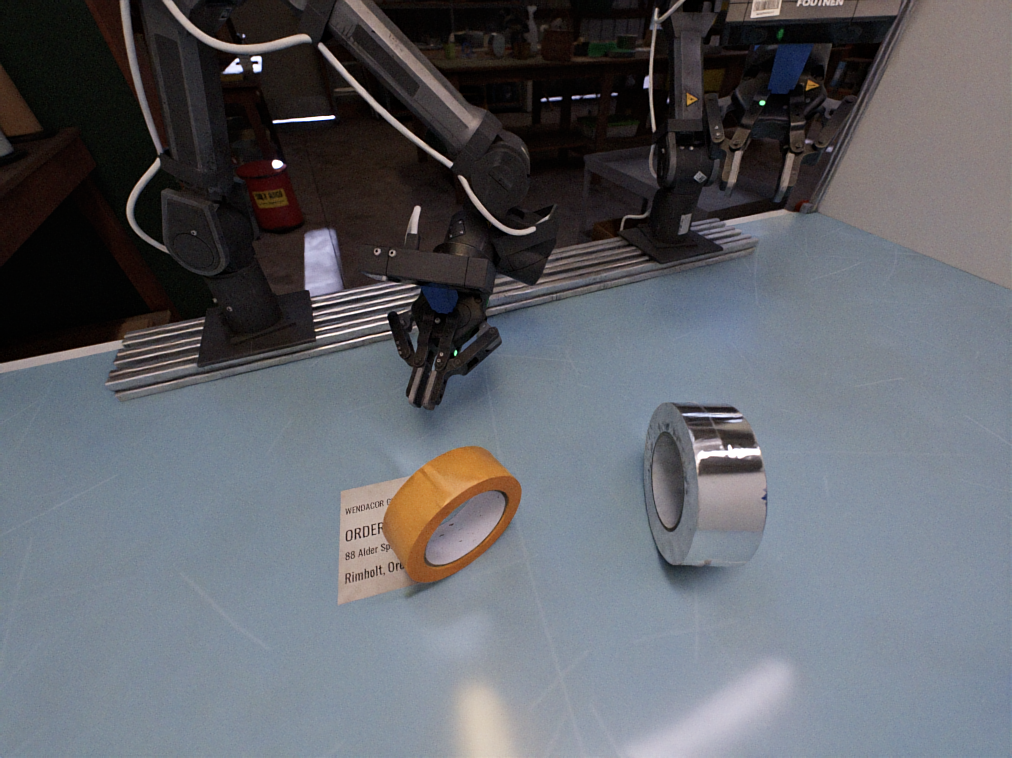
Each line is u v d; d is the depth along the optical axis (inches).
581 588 14.18
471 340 24.21
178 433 19.03
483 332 17.53
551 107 233.28
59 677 12.27
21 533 15.51
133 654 12.71
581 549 15.17
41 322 69.36
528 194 137.25
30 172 43.56
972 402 20.73
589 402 20.60
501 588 14.16
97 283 69.10
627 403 20.56
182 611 13.59
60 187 47.94
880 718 11.67
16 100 48.93
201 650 12.79
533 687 12.15
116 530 15.61
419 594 14.01
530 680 12.28
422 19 207.94
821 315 26.27
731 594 14.06
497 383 21.56
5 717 11.59
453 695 12.01
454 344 17.66
